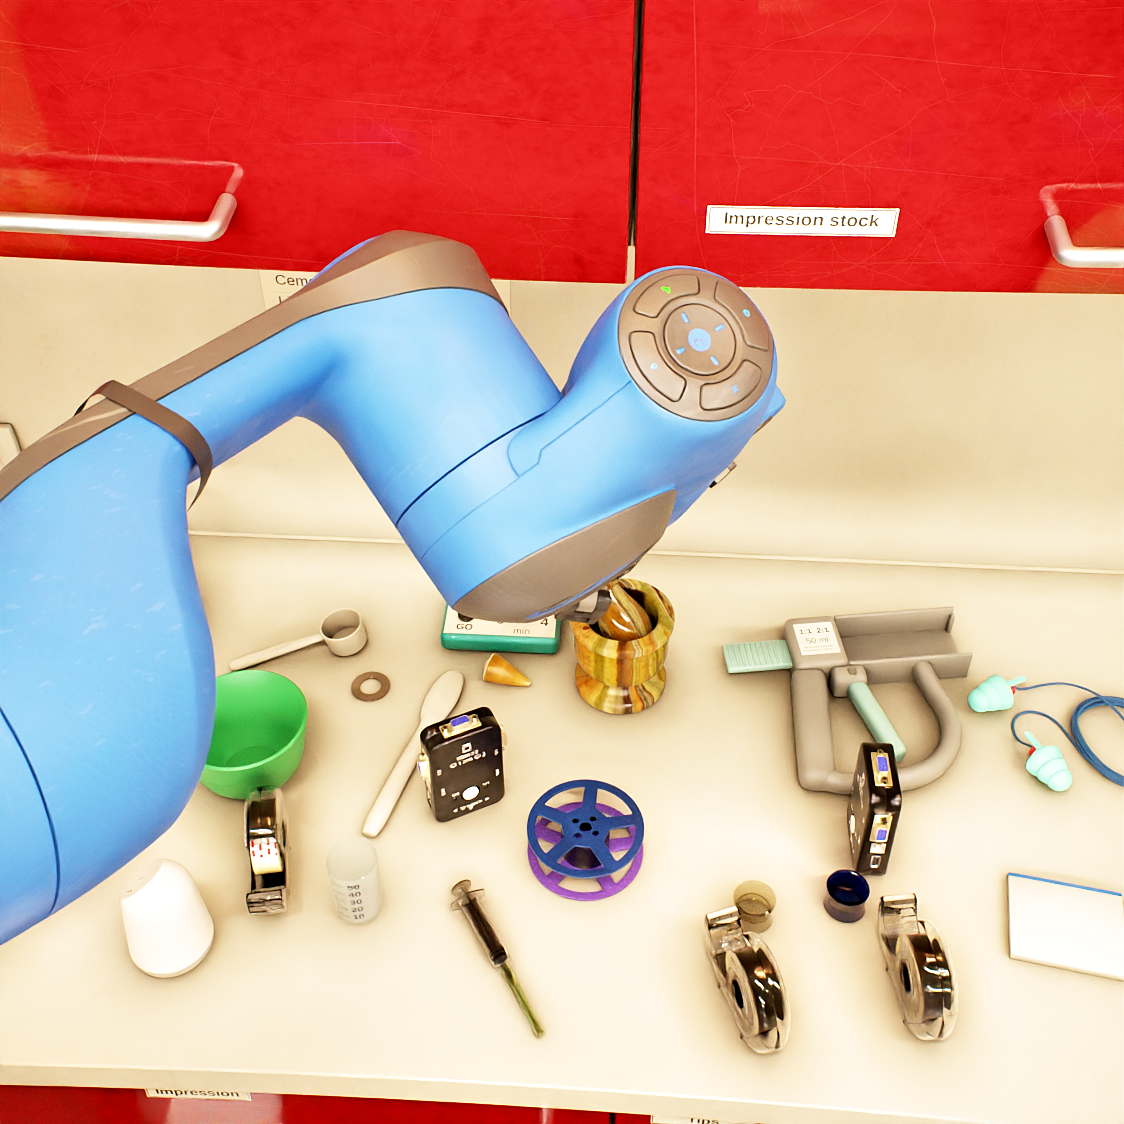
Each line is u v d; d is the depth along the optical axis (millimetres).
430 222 782
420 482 600
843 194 755
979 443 1272
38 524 474
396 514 618
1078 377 1218
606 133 740
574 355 1235
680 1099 995
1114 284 782
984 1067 1009
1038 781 1186
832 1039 1022
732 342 587
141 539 483
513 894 1107
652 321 580
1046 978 1058
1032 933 1075
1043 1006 1042
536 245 787
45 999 1050
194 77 737
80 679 440
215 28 719
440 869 1123
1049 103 716
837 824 1153
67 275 1218
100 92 746
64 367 1284
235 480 1361
